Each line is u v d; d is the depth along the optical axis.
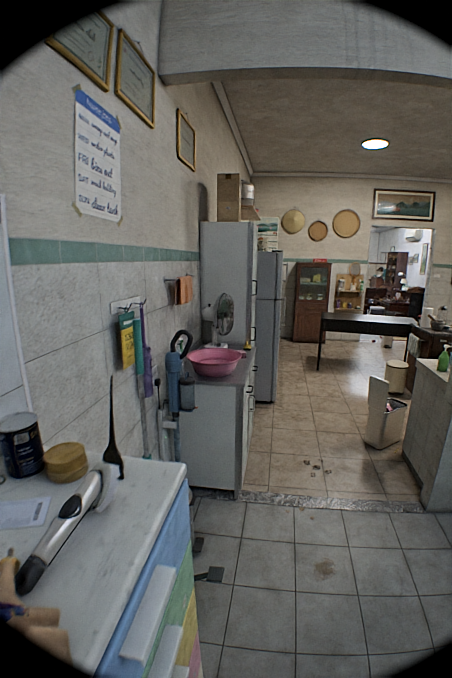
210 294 2.556
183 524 0.673
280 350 5.477
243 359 2.258
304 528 1.795
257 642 1.167
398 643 1.113
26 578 0.373
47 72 0.728
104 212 1.120
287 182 5.617
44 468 0.645
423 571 1.468
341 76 1.415
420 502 1.965
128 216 1.306
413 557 1.559
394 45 1.265
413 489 2.098
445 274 5.663
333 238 5.769
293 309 6.194
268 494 2.073
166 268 1.777
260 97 2.849
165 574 0.492
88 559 0.445
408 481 2.184
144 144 1.389
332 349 5.595
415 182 5.330
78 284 0.999
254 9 1.295
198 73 1.433
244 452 2.135
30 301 0.794
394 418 2.567
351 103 2.866
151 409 1.660
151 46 1.320
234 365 1.937
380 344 5.995
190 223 2.195
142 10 1.153
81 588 0.397
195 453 1.979
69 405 0.980
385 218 5.538
